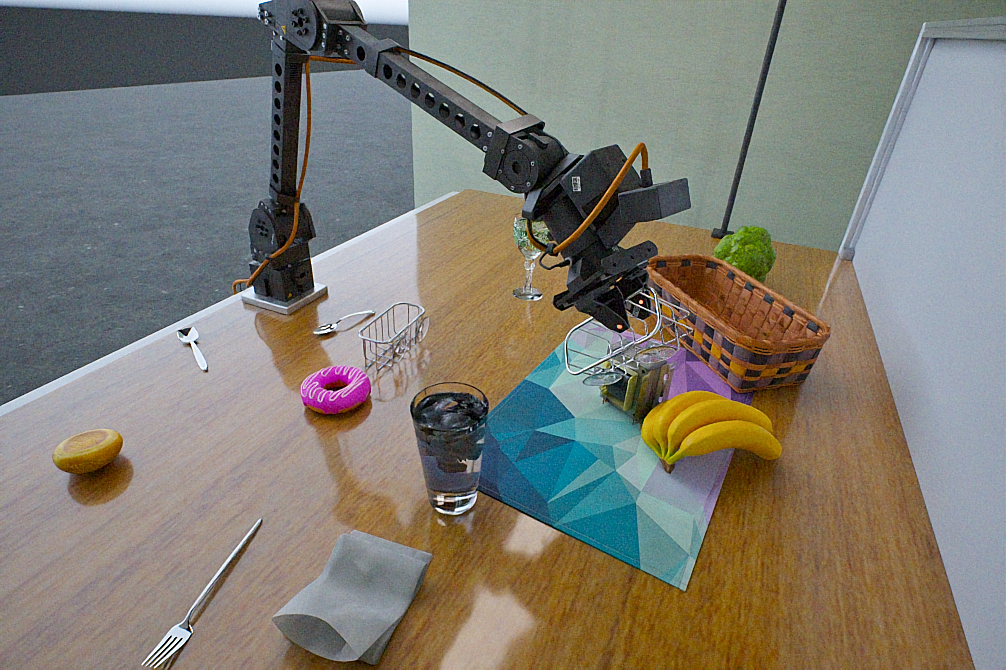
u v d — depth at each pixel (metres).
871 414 0.892
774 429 0.846
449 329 1.067
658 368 0.808
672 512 0.688
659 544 0.644
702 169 2.026
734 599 0.589
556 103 2.160
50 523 0.632
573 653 0.531
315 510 0.666
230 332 1.018
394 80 0.724
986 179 0.799
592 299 0.599
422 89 0.701
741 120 1.902
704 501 0.707
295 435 0.781
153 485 0.688
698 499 0.709
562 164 0.649
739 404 0.754
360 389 0.832
